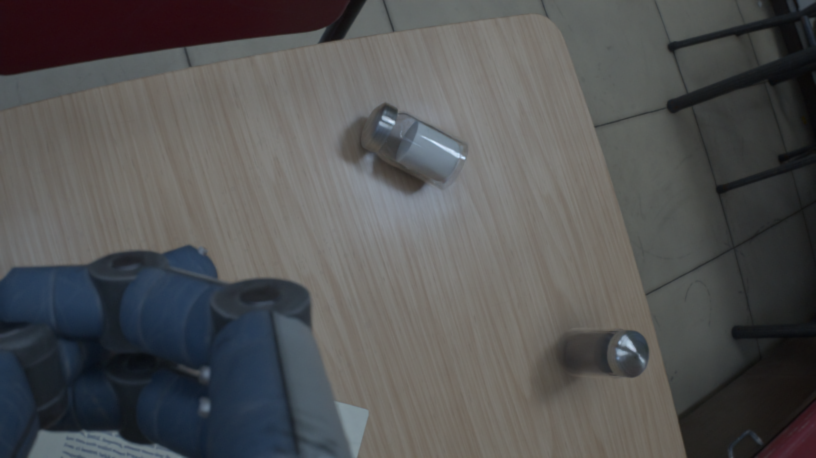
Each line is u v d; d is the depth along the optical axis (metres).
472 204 0.514
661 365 0.584
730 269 1.768
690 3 1.859
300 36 1.281
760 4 2.053
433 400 0.477
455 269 0.500
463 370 0.492
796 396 1.385
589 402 0.541
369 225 0.473
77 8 0.434
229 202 0.431
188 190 0.420
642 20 1.741
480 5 1.490
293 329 0.101
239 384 0.085
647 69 1.718
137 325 0.115
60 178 0.384
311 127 0.464
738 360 1.740
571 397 0.533
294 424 0.075
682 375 1.627
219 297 0.110
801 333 1.529
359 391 0.453
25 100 1.037
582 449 0.532
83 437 0.369
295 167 0.455
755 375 1.608
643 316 0.581
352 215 0.469
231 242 0.428
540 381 0.521
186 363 0.113
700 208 1.739
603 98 1.624
